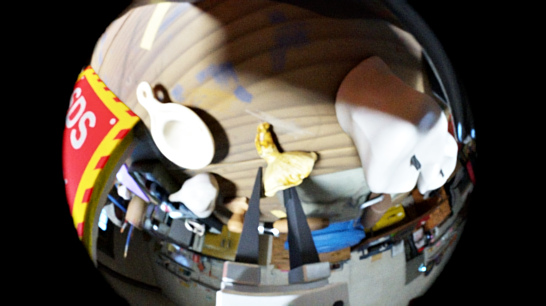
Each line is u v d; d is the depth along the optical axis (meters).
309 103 0.106
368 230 1.115
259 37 0.071
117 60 0.051
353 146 0.135
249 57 0.082
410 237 0.786
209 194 0.152
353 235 0.608
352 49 0.067
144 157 0.177
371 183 0.056
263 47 0.077
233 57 0.082
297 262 0.068
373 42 0.056
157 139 0.120
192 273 1.657
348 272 1.257
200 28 0.061
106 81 0.062
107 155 0.068
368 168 0.056
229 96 0.106
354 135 0.079
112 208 0.296
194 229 0.304
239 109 0.114
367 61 0.065
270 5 0.051
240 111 0.116
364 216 0.196
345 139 0.127
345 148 0.137
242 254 0.061
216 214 0.304
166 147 0.128
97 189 0.050
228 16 0.057
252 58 0.083
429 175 0.055
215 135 0.136
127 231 1.674
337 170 0.160
